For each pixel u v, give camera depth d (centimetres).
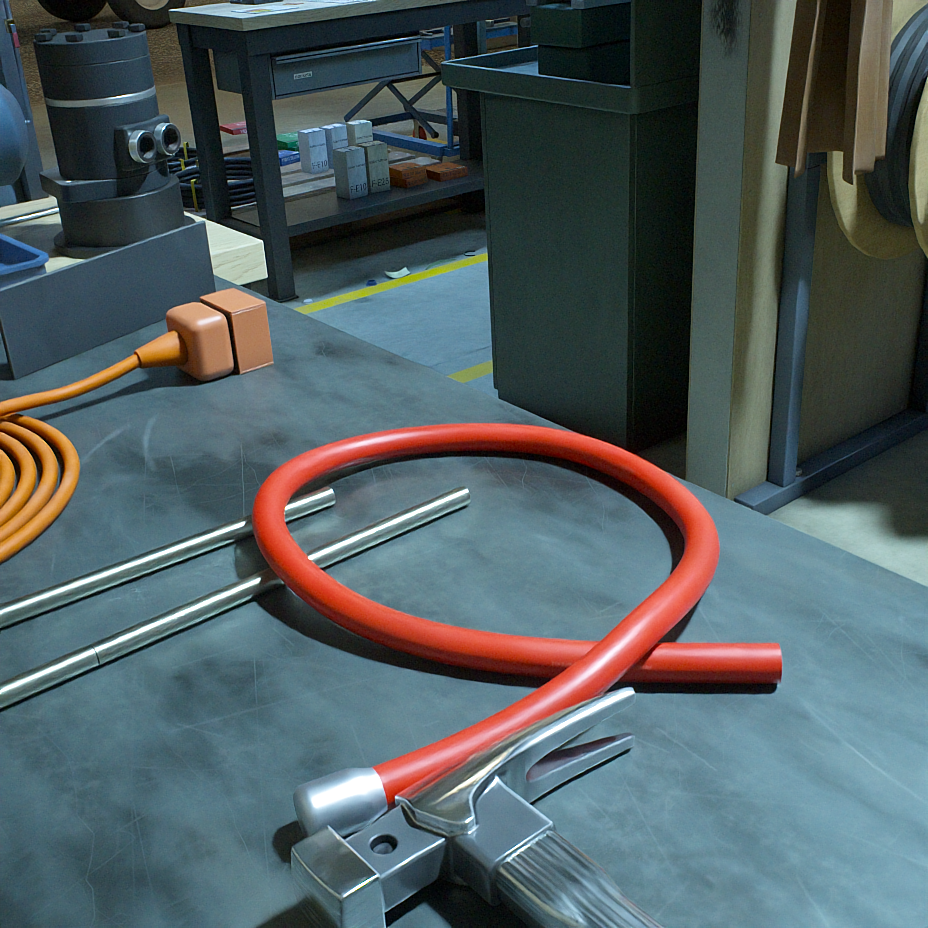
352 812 39.0
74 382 78.4
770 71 201.2
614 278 246.6
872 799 40.3
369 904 34.7
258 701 46.9
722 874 37.7
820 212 223.4
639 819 40.0
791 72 179.2
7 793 42.8
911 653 47.4
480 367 314.0
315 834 36.2
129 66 100.1
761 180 209.1
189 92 372.6
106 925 37.1
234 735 45.1
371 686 47.4
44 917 37.6
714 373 226.1
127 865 39.4
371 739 44.5
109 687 48.2
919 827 39.0
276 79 348.2
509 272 273.4
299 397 74.1
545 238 259.6
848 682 46.0
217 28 348.3
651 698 45.8
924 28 195.2
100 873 39.1
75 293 81.7
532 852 36.0
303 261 409.6
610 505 59.6
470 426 65.3
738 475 234.2
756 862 38.1
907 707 44.5
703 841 39.0
